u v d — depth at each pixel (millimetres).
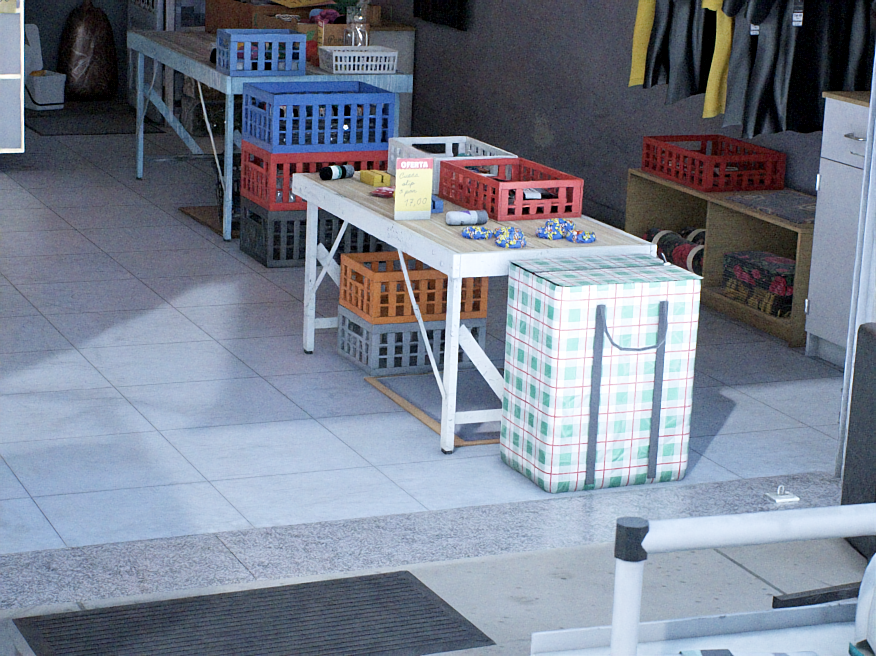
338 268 6442
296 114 7586
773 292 6929
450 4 10012
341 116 7599
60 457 5336
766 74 6708
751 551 4865
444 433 5497
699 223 7899
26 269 7439
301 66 7899
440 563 4696
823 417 6012
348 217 5967
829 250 6521
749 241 7324
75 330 6616
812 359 6667
